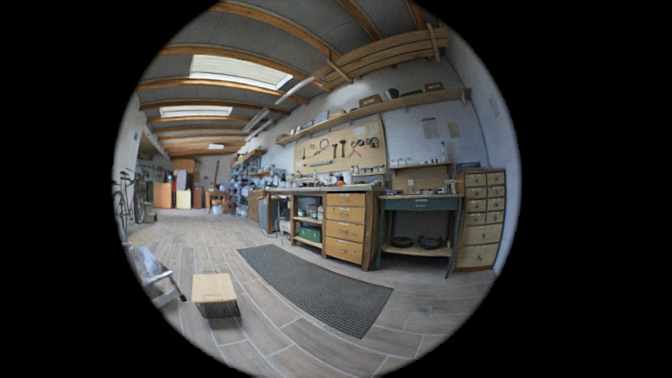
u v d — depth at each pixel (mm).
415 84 1456
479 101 652
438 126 1298
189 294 508
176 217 2491
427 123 1405
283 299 807
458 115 1063
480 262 514
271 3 514
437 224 1271
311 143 2815
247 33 873
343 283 1052
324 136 2590
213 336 264
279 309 685
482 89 476
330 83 1889
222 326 376
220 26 583
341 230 1471
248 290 839
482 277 390
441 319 309
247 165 4298
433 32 496
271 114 3556
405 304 615
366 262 1238
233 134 4277
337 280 1111
